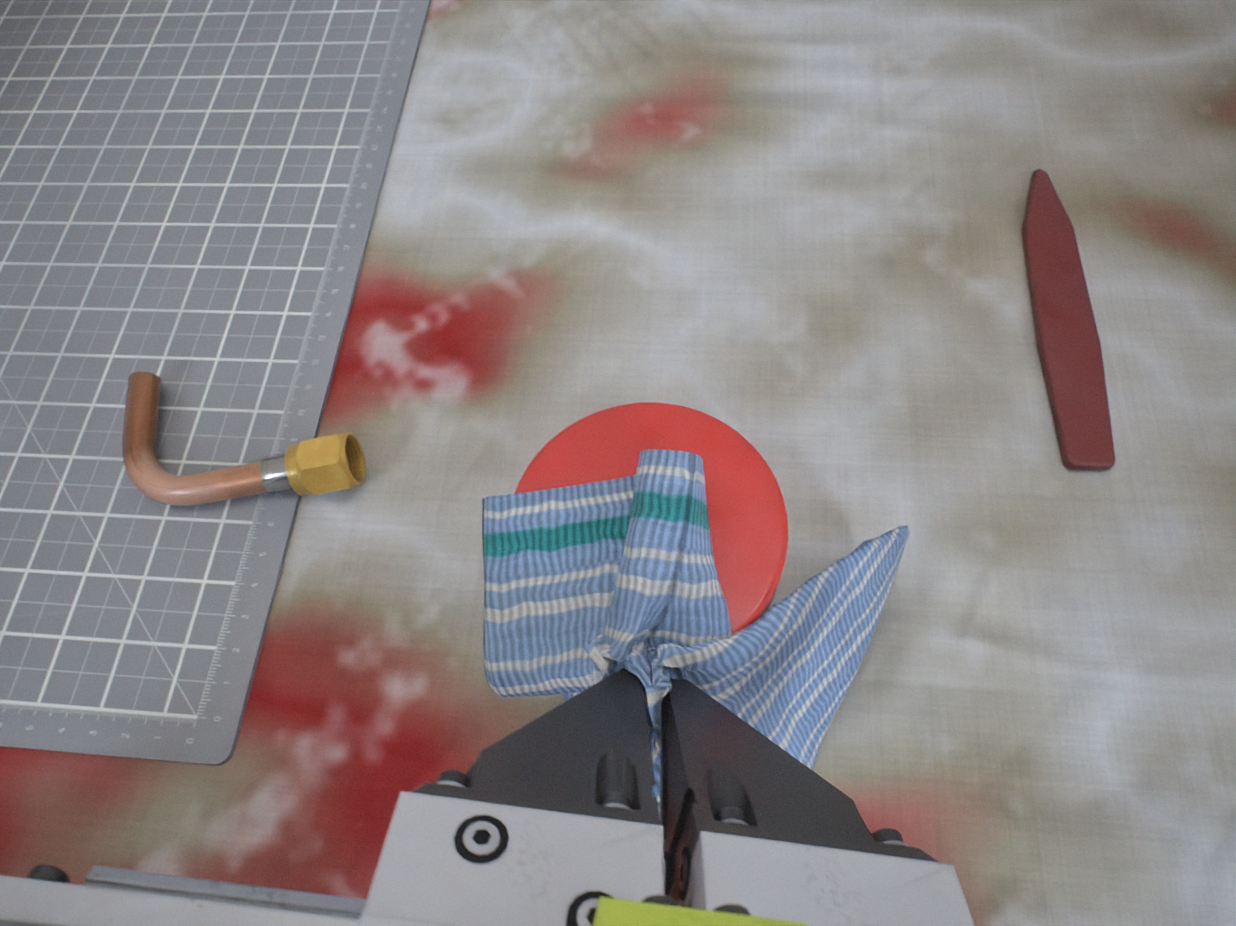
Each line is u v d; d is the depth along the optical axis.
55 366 0.375
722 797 0.152
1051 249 0.354
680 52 0.431
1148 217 0.364
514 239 0.388
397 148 0.419
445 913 0.114
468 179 0.406
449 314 0.373
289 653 0.312
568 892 0.120
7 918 0.114
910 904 0.127
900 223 0.374
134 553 0.333
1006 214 0.371
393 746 0.295
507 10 0.456
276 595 0.323
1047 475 0.318
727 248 0.375
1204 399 0.326
